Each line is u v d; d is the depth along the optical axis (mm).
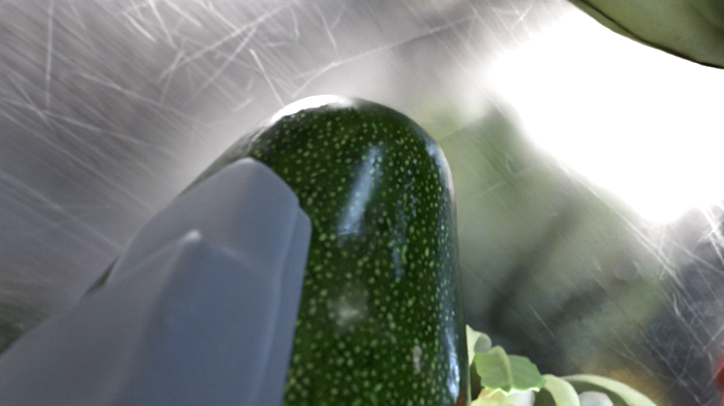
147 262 67
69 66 193
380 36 192
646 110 213
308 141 119
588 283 267
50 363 60
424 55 196
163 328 56
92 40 188
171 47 191
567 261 257
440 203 129
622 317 282
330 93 203
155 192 224
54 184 220
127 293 63
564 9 189
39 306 256
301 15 186
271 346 69
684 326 288
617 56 200
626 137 220
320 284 104
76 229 233
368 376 102
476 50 196
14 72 194
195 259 65
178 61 194
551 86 205
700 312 283
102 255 241
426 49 195
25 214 227
